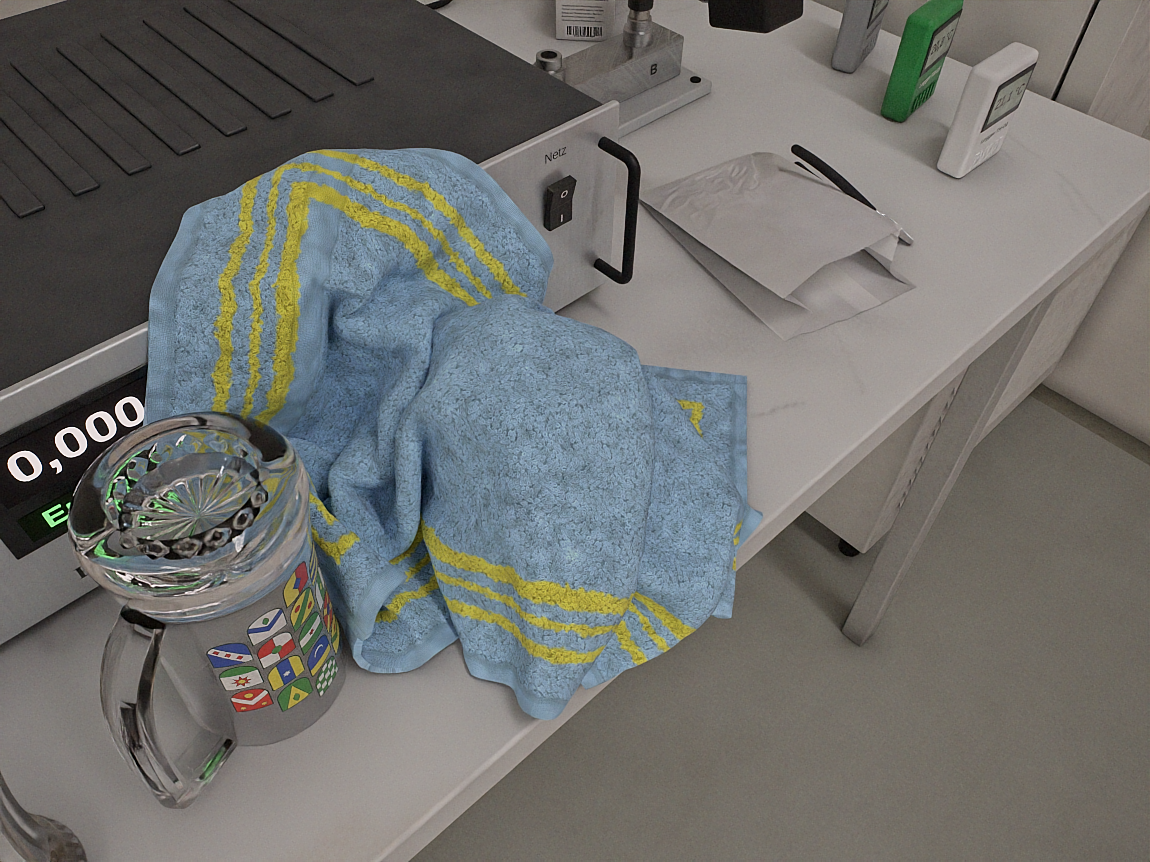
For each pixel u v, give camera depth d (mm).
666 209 729
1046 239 729
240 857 413
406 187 481
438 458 465
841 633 1504
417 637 468
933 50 798
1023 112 859
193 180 501
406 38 614
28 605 463
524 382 427
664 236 722
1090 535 1643
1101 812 1320
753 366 627
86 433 427
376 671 468
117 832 419
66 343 415
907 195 766
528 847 1274
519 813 1304
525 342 441
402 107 556
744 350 638
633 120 815
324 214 454
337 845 417
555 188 553
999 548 1621
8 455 405
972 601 1548
